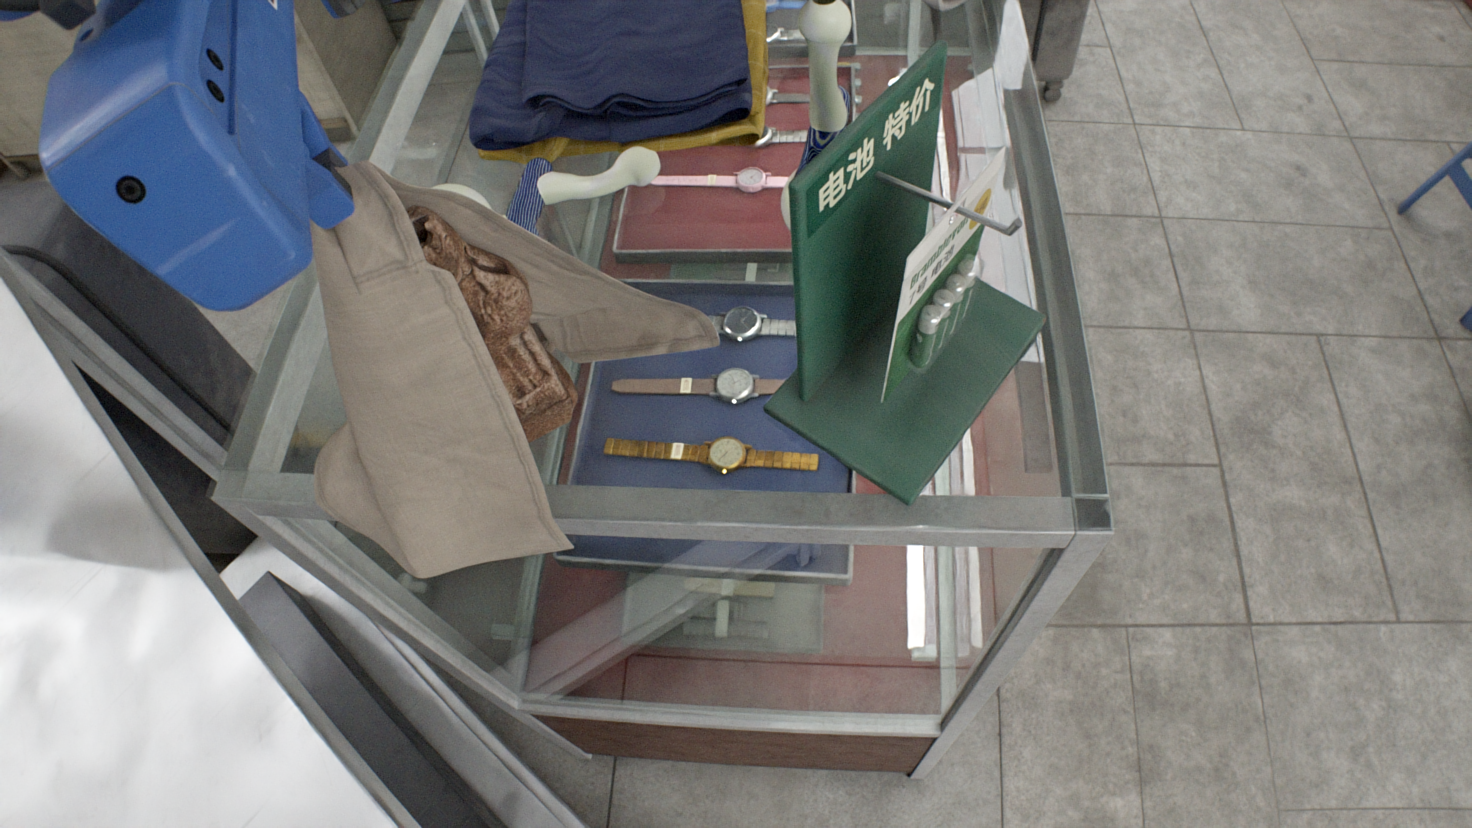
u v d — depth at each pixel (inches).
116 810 18.99
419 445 17.23
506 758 47.70
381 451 17.11
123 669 20.90
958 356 19.64
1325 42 80.97
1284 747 48.47
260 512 20.53
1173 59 80.73
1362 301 64.35
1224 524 56.28
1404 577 52.80
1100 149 74.91
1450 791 45.87
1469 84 76.39
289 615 48.47
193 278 9.30
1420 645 50.42
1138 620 53.69
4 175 90.62
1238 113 76.31
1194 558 55.34
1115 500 58.06
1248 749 48.72
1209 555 55.31
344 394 16.38
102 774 19.48
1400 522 54.78
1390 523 54.83
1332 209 69.45
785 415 19.27
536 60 25.30
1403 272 65.45
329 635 50.00
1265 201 70.45
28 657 21.27
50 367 26.70
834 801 50.10
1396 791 46.26
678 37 25.80
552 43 26.05
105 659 21.08
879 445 18.68
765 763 48.97
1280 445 58.77
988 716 51.73
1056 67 73.97
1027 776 49.63
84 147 8.07
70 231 40.70
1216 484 57.82
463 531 19.11
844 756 45.09
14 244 38.79
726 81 23.87
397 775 43.34
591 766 52.38
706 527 18.81
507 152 24.50
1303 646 51.43
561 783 51.96
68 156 8.09
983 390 19.13
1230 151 73.77
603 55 25.27
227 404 54.30
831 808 49.90
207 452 47.67
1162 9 85.05
